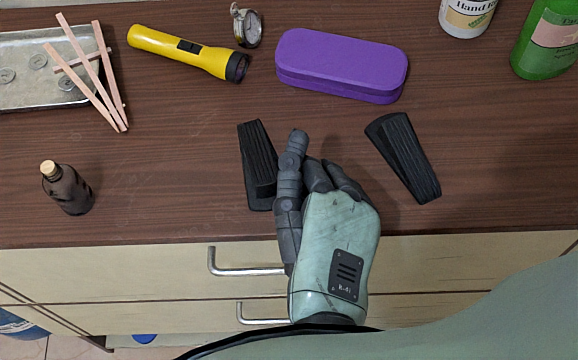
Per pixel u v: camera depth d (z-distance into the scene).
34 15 0.897
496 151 0.758
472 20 0.794
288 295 0.565
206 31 0.864
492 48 0.822
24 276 0.887
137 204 0.758
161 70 0.841
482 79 0.803
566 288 0.099
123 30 0.874
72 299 1.008
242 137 0.773
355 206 0.588
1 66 0.857
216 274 0.762
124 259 0.822
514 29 0.833
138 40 0.834
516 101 0.786
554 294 0.102
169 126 0.802
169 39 0.824
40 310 1.073
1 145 0.806
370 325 1.225
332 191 0.582
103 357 1.579
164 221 0.746
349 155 0.768
